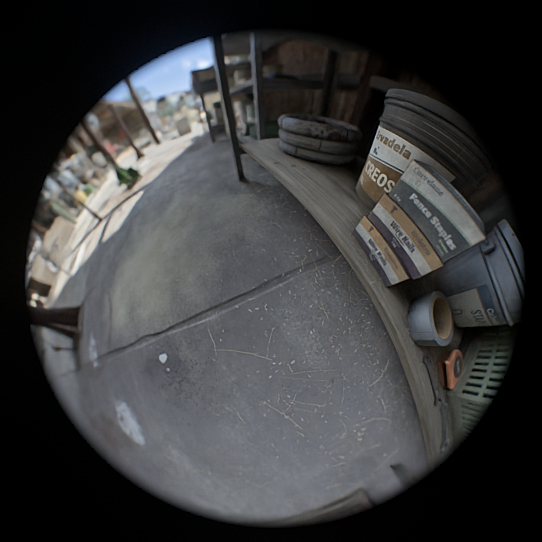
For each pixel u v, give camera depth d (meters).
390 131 0.114
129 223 0.558
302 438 0.234
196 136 1.310
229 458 0.196
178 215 0.539
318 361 0.326
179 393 0.277
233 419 0.259
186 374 0.303
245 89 0.363
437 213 0.080
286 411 0.272
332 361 0.324
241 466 0.185
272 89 0.434
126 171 0.655
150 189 0.694
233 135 0.402
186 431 0.225
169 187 0.663
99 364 0.262
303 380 0.307
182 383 0.291
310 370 0.317
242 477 0.162
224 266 0.432
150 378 0.283
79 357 0.241
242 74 0.301
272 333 0.357
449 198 0.061
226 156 0.790
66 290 0.379
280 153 0.382
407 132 0.088
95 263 0.458
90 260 0.471
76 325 0.288
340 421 0.249
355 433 0.225
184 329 0.355
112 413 0.183
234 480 0.153
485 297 0.072
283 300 0.391
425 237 0.106
